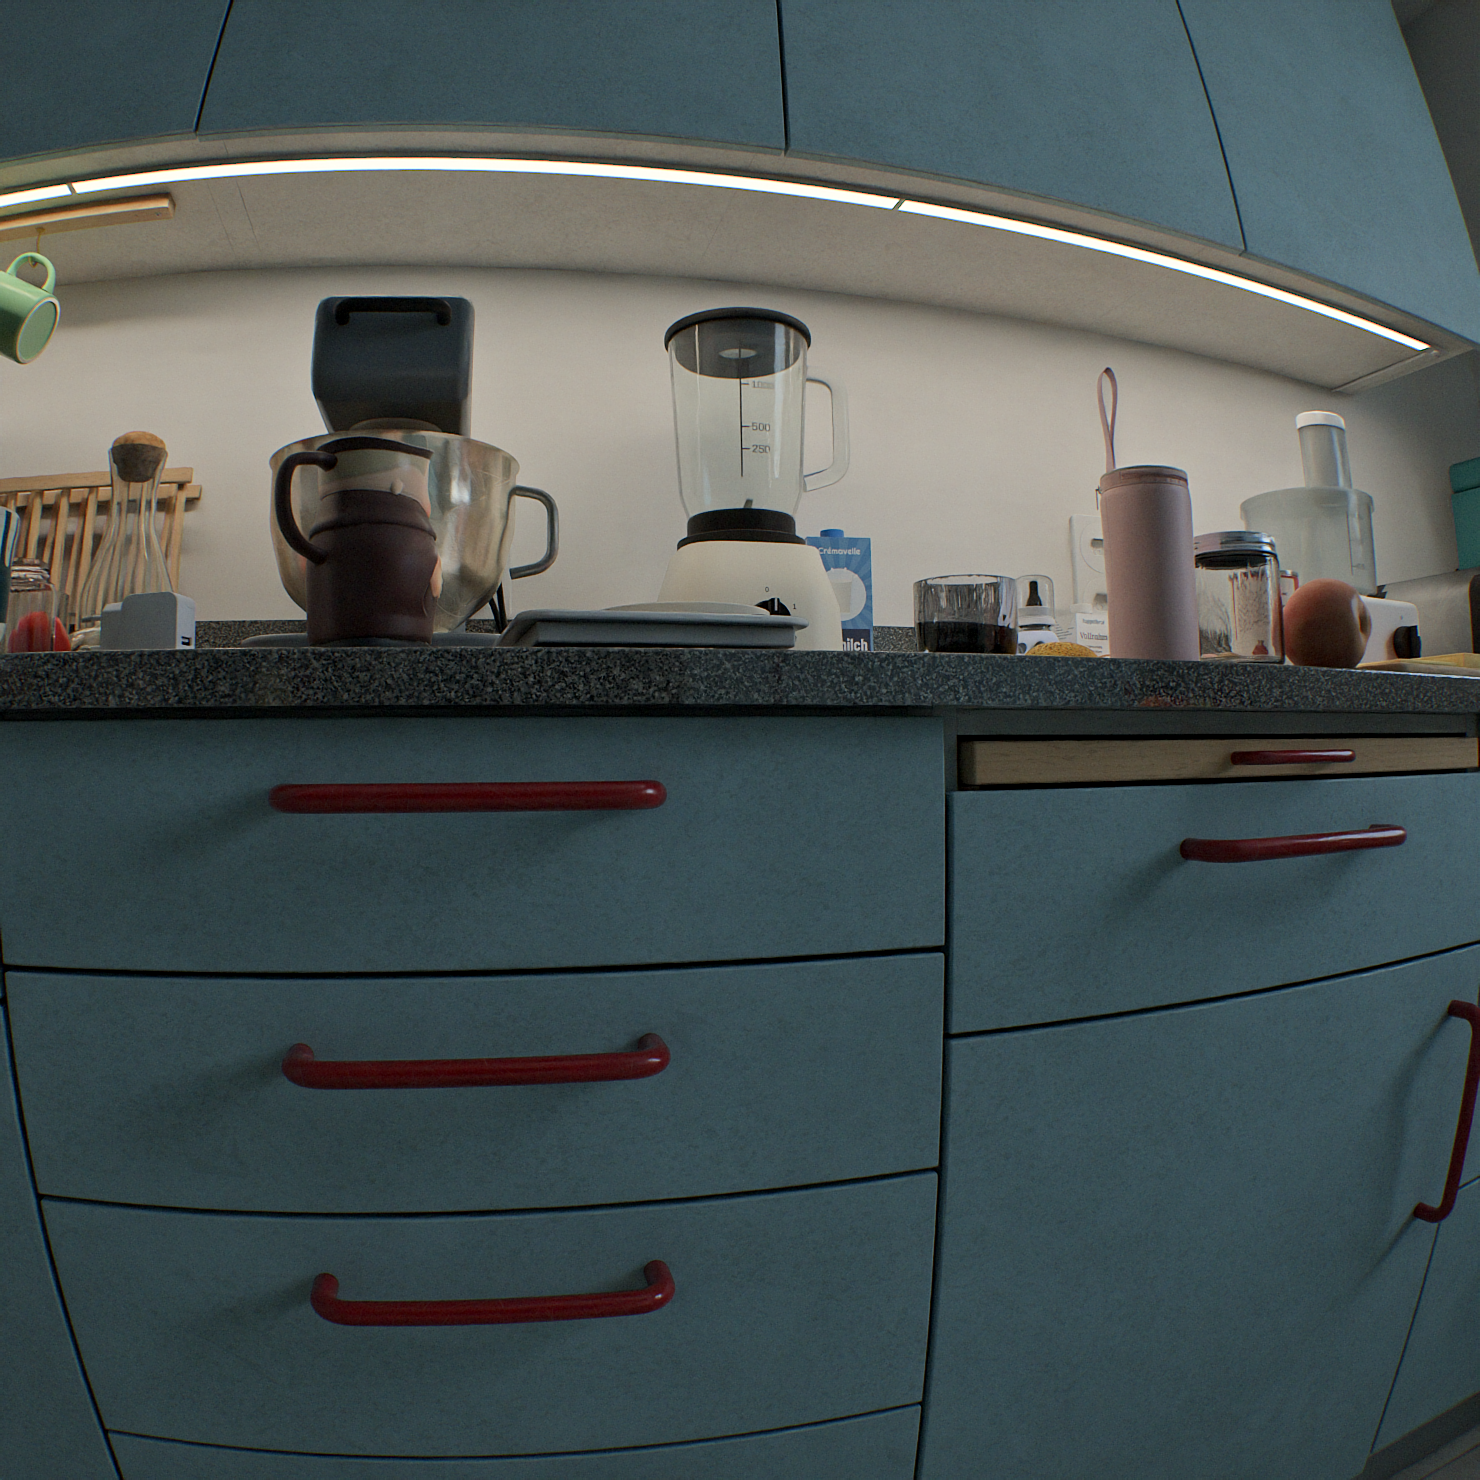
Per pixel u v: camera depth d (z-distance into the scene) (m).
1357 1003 0.690
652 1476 0.567
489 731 0.558
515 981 0.558
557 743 0.566
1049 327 1.334
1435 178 1.116
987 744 0.625
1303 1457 0.696
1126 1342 0.642
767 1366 0.584
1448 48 1.389
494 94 0.829
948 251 1.136
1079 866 0.633
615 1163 0.568
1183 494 0.679
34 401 1.050
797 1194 0.591
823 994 0.595
